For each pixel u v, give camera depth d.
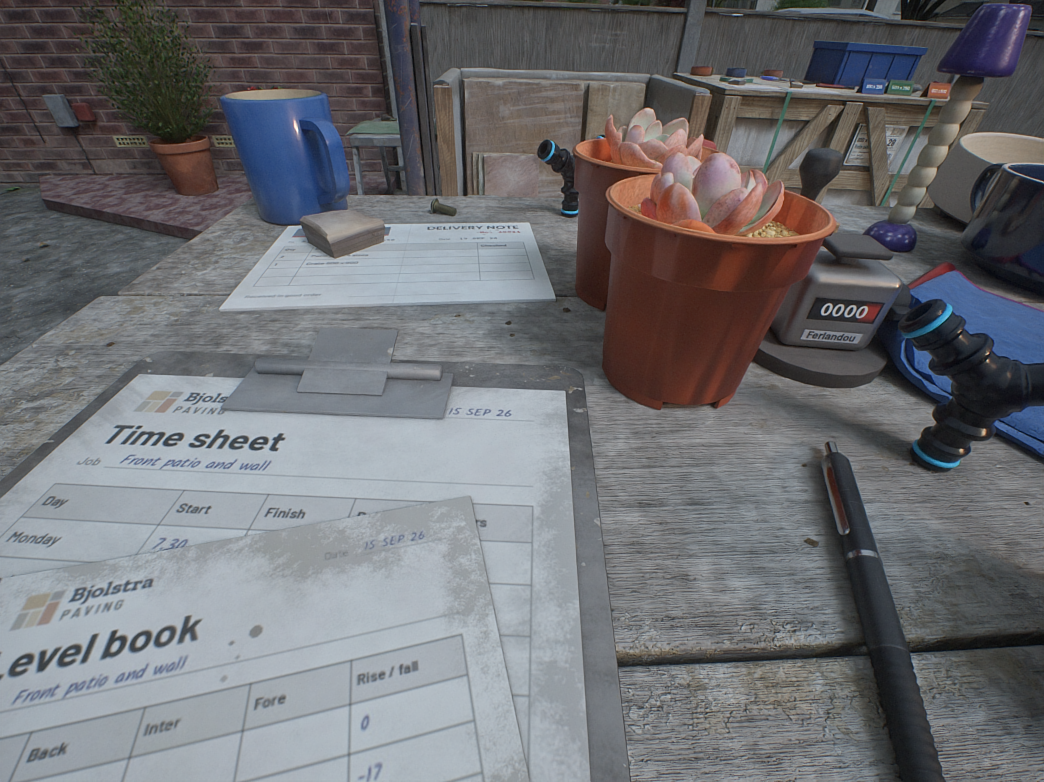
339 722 0.110
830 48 2.140
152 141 2.638
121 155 3.045
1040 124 3.039
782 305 0.240
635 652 0.131
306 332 0.258
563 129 2.301
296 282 0.302
